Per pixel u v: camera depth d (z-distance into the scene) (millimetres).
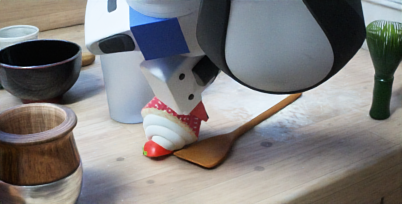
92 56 927
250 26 315
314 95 817
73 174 503
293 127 722
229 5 309
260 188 592
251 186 596
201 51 500
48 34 1092
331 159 647
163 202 568
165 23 443
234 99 803
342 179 618
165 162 642
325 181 605
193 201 570
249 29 316
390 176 671
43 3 1089
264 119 737
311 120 741
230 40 327
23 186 481
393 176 675
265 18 309
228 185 598
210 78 529
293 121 738
